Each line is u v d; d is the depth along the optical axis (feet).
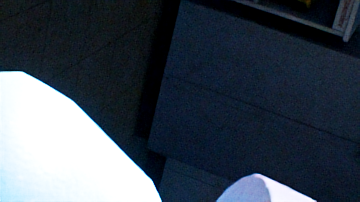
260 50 11.093
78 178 0.205
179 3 11.588
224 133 11.686
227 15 11.106
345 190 11.283
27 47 8.015
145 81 12.102
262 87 11.252
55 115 0.208
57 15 8.420
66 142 0.207
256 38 11.059
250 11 11.407
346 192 11.287
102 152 0.219
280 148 11.443
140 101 12.208
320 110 11.050
